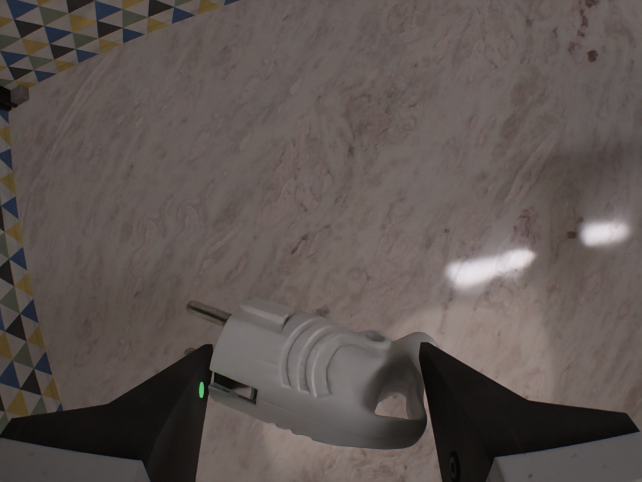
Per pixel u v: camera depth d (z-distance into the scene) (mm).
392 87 440
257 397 118
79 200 458
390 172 437
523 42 433
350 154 440
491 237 428
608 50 426
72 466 68
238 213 445
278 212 443
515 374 421
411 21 441
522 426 83
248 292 441
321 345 121
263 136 447
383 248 434
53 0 340
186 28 458
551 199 425
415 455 424
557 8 431
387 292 433
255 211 444
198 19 457
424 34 440
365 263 435
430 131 436
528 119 430
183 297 446
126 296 450
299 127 445
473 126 433
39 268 459
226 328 124
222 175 448
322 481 429
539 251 424
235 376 119
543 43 431
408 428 112
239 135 448
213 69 453
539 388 418
